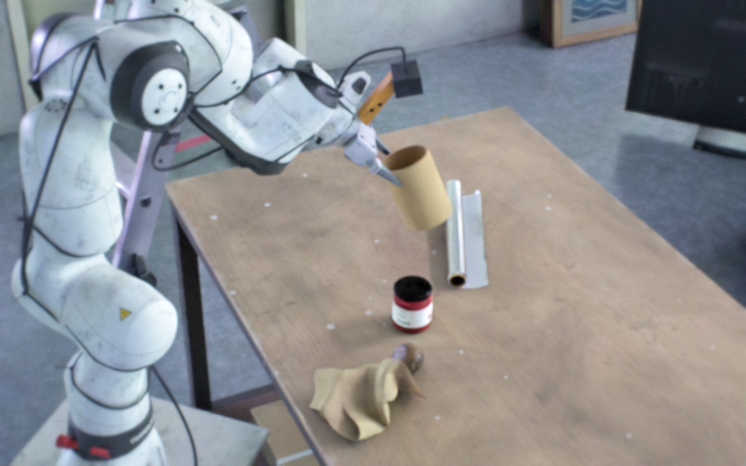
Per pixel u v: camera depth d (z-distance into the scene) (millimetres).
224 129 1606
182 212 2194
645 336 1907
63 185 1349
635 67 3911
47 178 1344
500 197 2251
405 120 4041
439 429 1722
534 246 2116
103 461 1598
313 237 2131
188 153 3837
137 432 1608
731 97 3811
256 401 2626
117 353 1451
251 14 4201
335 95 1702
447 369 1833
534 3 4617
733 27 3688
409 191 1867
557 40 4515
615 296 1995
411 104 4139
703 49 3783
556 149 2406
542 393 1789
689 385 1809
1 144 3870
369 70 4358
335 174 2314
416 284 1886
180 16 1389
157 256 3354
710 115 3874
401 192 1873
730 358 1863
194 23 1397
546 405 1767
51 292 1479
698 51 3794
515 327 1922
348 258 2077
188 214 2188
